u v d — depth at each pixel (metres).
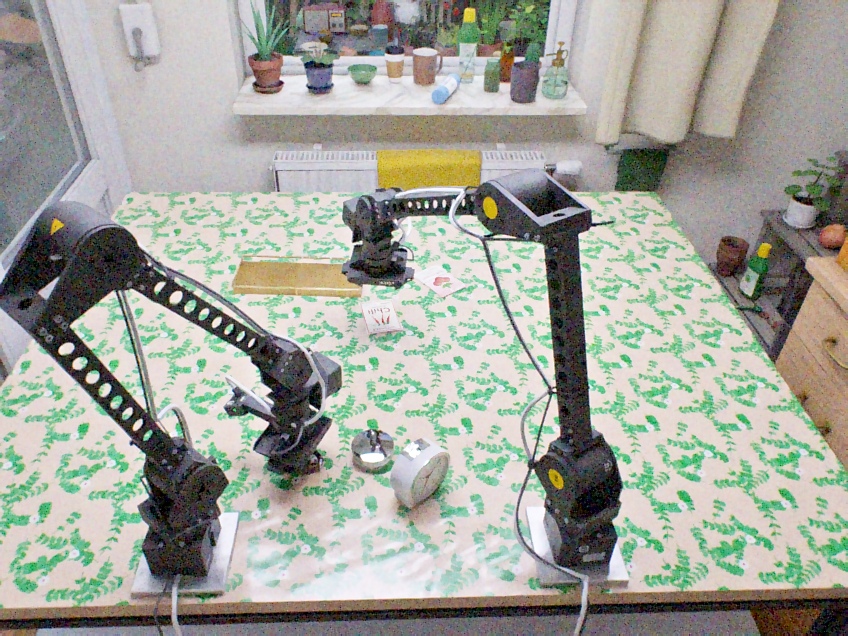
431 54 2.236
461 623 1.454
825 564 1.041
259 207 1.903
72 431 1.227
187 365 1.374
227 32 2.058
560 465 0.939
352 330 1.474
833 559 1.048
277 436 1.094
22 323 0.652
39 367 1.361
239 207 1.901
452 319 1.512
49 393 1.303
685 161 2.389
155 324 1.478
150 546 0.955
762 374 1.385
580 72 2.186
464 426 1.255
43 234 0.677
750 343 1.464
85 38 2.049
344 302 1.555
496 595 0.990
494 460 1.192
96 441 1.210
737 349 1.447
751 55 1.966
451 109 2.091
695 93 2.001
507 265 1.691
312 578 1.006
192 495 0.921
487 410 1.289
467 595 0.989
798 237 2.320
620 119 2.024
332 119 2.238
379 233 1.258
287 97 2.123
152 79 2.133
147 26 1.991
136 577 0.988
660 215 1.910
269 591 0.989
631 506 1.120
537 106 2.102
